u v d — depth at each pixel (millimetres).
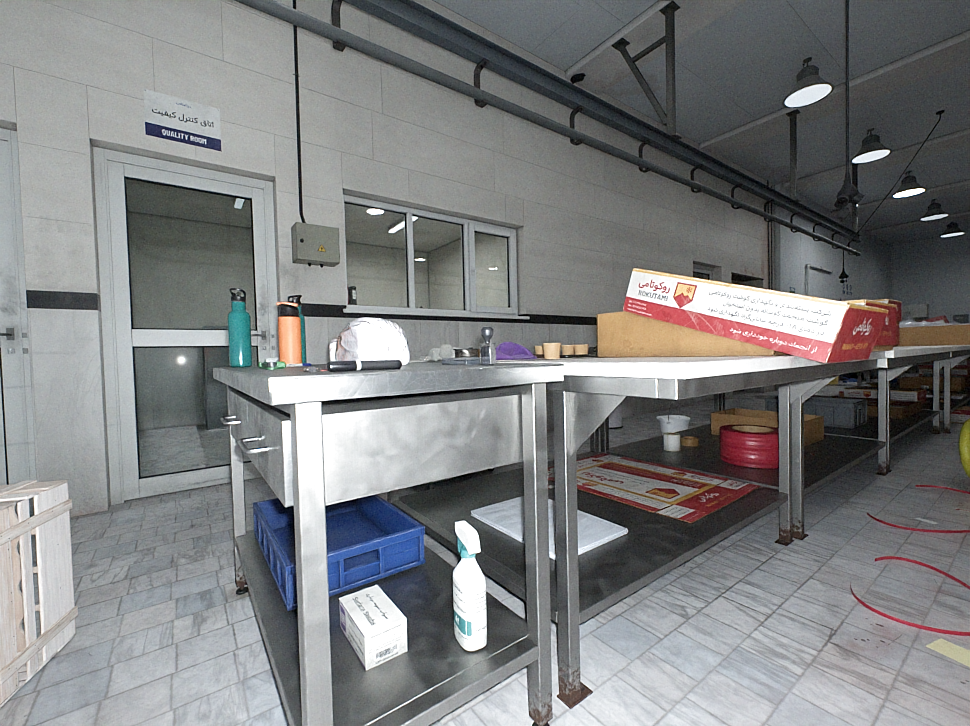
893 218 10579
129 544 2012
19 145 2261
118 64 2495
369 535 1500
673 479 2085
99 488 2460
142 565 1801
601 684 1095
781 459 1863
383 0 2197
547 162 4574
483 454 896
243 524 1560
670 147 3811
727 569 1647
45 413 2327
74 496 2398
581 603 1084
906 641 1224
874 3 3888
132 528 2206
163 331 2740
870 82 4931
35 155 2296
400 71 3554
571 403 1010
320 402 653
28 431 2372
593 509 1727
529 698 965
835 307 997
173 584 1640
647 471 2234
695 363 774
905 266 13163
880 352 1565
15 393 2354
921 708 998
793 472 1895
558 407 1021
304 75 3105
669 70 3782
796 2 3854
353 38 2079
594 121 5027
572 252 4819
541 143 4519
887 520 2066
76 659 1237
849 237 7015
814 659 1163
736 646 1221
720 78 4914
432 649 929
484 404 896
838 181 8097
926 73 4793
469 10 3850
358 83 3343
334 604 1108
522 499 1810
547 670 949
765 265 7956
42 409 2320
